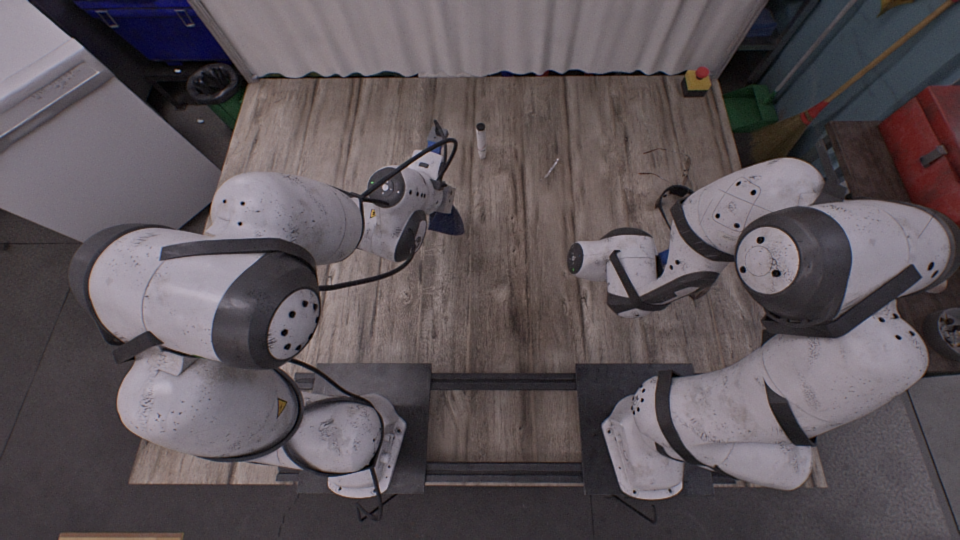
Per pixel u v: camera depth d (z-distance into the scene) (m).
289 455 0.531
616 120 1.282
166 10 1.756
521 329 1.036
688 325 1.034
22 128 1.275
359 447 0.555
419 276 1.094
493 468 0.882
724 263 0.559
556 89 1.333
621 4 1.134
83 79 1.311
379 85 1.350
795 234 0.350
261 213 0.373
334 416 0.563
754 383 0.457
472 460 0.925
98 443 1.646
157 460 0.934
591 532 1.508
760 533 1.500
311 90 1.346
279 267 0.338
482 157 1.228
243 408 0.386
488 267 1.101
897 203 0.418
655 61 1.300
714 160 1.221
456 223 1.034
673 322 1.038
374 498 1.559
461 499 1.554
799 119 1.817
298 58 1.316
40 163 1.374
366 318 1.053
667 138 1.253
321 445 0.543
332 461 0.547
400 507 1.547
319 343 1.030
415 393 0.937
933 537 1.488
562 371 0.996
